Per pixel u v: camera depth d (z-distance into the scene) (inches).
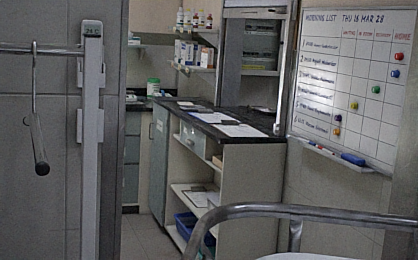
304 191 100.43
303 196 100.79
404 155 72.20
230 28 137.03
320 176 95.09
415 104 70.14
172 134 138.49
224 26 137.75
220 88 141.43
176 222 139.53
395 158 75.06
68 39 50.74
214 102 141.53
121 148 54.76
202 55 144.51
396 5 76.12
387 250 75.66
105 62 52.43
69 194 54.09
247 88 162.47
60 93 51.59
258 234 108.98
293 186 104.42
